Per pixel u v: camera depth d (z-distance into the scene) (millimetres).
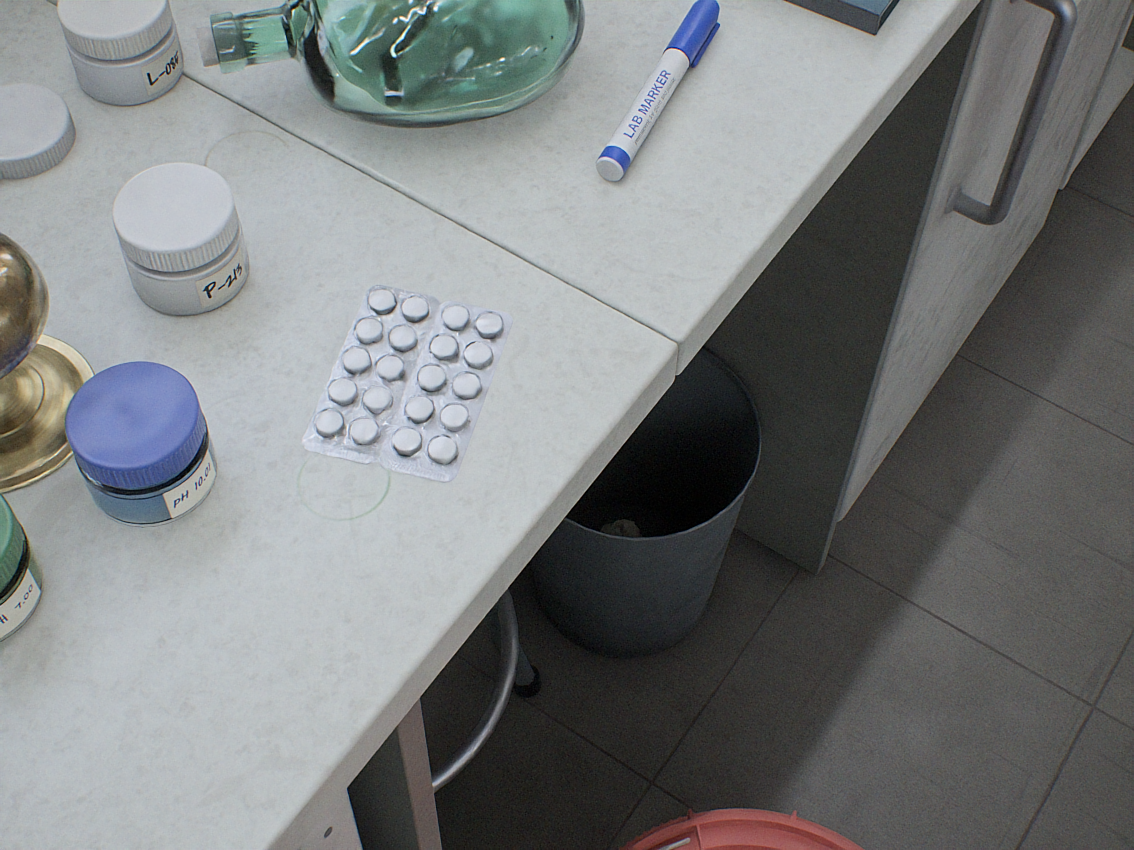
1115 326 1889
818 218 1294
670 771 1558
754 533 1703
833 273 1330
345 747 609
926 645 1641
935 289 1444
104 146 791
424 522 667
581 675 1617
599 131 802
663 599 1510
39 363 702
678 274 748
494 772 1555
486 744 1572
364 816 900
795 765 1563
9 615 623
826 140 800
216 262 712
